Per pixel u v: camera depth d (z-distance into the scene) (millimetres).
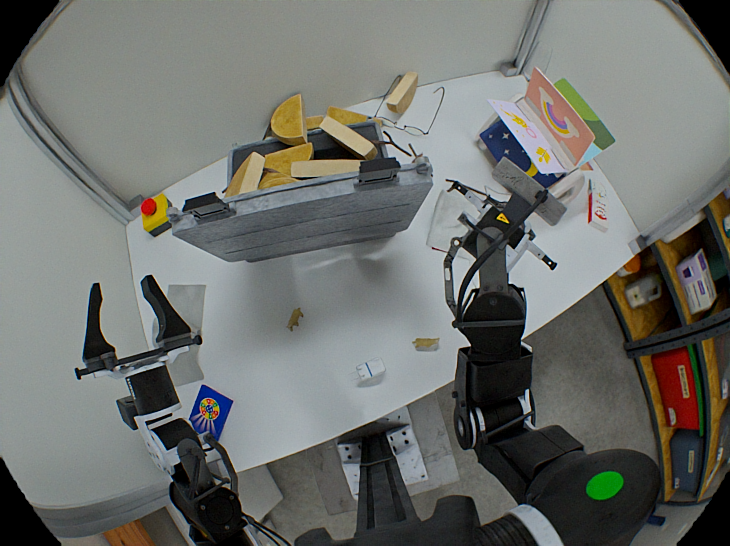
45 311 322
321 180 370
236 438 580
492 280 320
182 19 381
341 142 612
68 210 456
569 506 153
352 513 1139
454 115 810
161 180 711
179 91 524
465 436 355
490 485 1169
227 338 639
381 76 754
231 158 657
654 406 1144
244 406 600
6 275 232
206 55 484
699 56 219
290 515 1127
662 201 598
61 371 315
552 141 602
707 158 387
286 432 588
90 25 249
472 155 771
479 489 1165
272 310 658
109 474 307
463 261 691
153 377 297
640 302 1215
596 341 1349
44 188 372
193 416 570
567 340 1354
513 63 846
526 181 333
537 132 610
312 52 601
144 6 304
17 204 278
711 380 727
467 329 334
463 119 806
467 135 790
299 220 433
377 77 752
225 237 433
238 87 598
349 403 607
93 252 527
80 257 472
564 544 124
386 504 313
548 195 326
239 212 366
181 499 278
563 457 216
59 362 319
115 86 414
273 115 653
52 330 328
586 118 565
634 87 517
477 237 320
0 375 158
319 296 667
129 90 445
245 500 915
